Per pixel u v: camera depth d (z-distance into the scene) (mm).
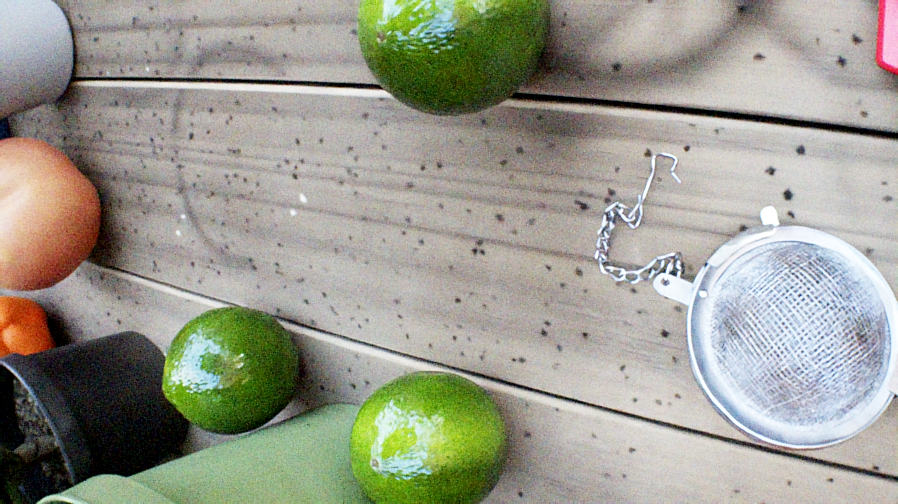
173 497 245
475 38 202
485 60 206
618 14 230
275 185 328
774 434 189
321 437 300
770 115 214
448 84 209
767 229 211
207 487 254
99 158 397
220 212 352
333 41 292
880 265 206
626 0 228
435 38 202
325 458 287
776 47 207
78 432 345
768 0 205
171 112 353
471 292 286
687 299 210
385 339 316
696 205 233
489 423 263
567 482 286
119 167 388
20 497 337
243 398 305
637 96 234
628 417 267
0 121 442
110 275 420
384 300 311
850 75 198
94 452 353
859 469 227
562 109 249
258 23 310
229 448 288
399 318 309
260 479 265
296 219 326
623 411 266
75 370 366
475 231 279
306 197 319
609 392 266
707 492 255
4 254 351
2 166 351
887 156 197
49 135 422
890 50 180
